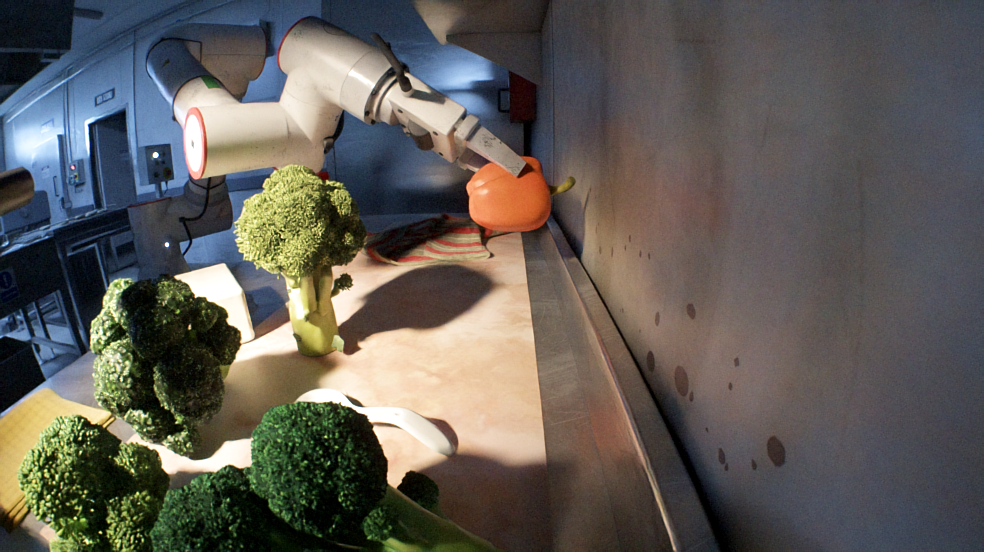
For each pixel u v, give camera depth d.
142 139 3.235
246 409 0.294
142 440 0.235
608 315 0.308
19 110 3.071
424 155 1.486
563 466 0.245
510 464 0.248
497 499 0.219
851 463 0.063
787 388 0.096
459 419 0.295
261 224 0.297
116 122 3.622
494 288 0.565
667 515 0.128
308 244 0.295
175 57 0.404
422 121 0.351
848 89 0.064
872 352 0.062
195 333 0.261
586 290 0.361
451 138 0.369
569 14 0.457
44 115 3.116
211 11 2.768
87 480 0.124
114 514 0.115
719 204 0.142
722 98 0.130
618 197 0.298
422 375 0.355
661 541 0.126
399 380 0.347
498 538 0.191
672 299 0.194
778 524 0.086
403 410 0.264
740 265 0.128
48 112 3.103
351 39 0.362
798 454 0.085
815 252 0.086
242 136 0.349
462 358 0.383
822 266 0.083
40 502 0.085
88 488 0.111
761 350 0.112
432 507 0.166
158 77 0.402
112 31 2.617
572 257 0.464
